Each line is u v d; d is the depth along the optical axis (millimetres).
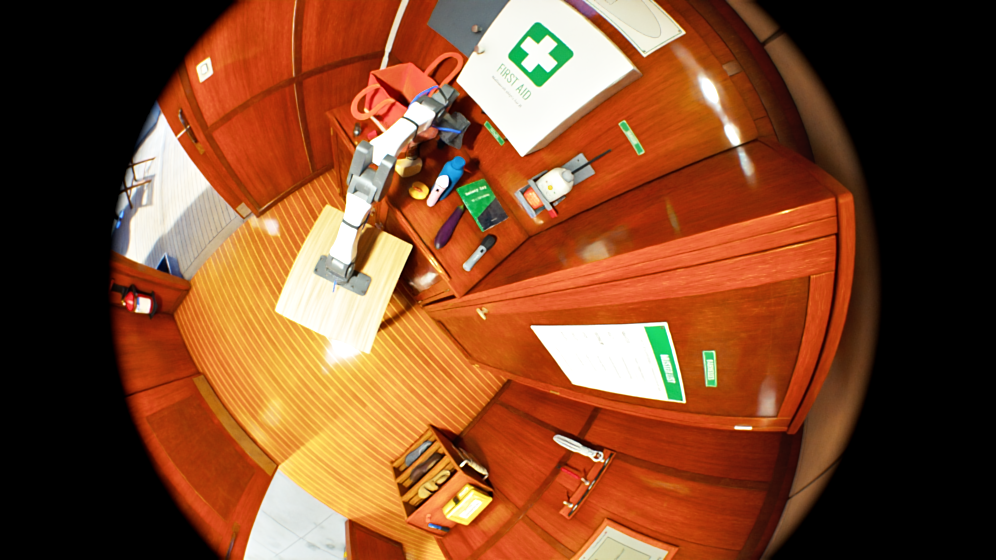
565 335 567
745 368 231
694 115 323
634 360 440
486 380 1807
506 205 1010
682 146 403
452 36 472
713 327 259
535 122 526
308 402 1105
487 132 799
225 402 710
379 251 730
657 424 777
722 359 267
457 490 898
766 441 292
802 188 79
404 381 1486
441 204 850
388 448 1322
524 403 1526
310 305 589
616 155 559
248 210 949
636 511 493
